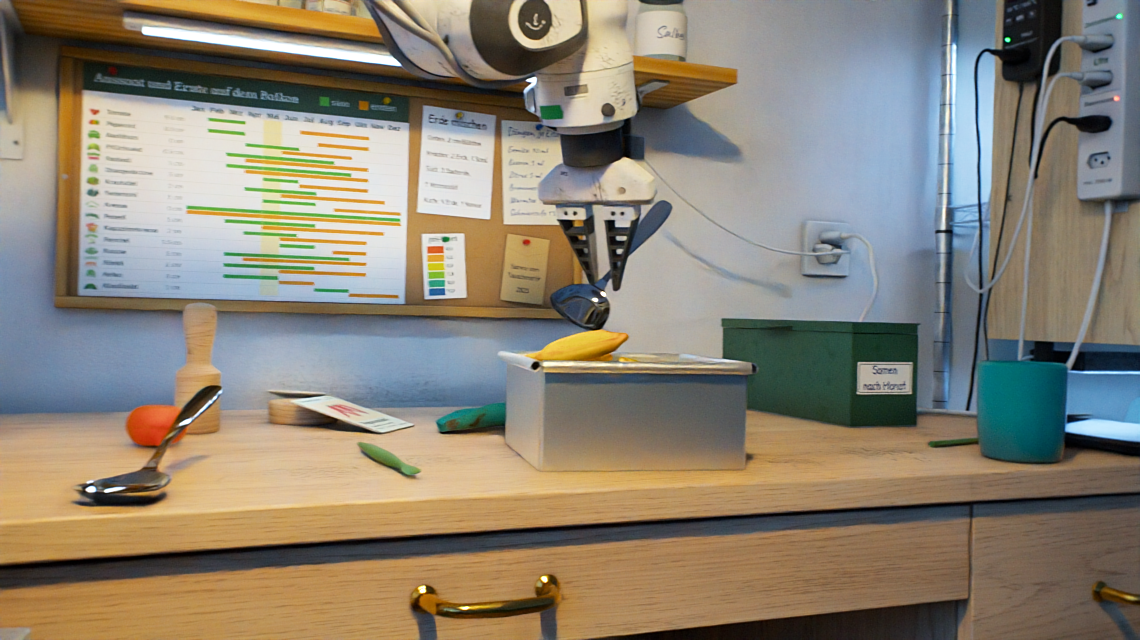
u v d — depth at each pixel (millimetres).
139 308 1252
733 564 832
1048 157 1489
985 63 1798
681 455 873
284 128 1322
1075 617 980
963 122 1780
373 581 716
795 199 1645
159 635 662
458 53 814
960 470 921
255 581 685
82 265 1232
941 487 903
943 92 1712
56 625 639
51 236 1228
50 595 638
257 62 1318
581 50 851
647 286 1541
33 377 1221
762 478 843
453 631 739
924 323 1750
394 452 941
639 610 798
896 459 982
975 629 932
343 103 1352
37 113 1221
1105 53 1360
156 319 1273
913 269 1740
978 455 1029
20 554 623
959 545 924
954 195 1774
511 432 986
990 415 996
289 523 684
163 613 663
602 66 861
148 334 1269
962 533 926
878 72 1708
